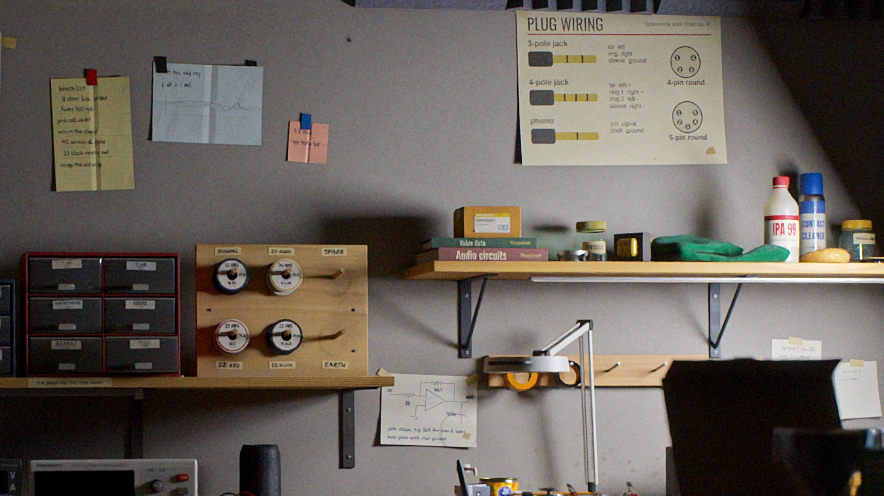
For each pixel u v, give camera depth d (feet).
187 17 14.554
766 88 15.222
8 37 14.351
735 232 15.182
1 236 14.348
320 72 14.701
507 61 14.915
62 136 14.410
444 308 14.838
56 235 14.407
